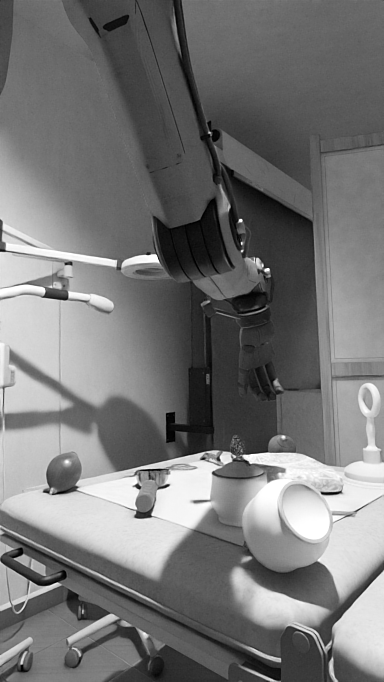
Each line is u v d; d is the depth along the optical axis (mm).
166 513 715
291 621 425
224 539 598
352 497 790
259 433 2546
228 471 666
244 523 512
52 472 853
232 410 2361
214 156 440
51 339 1855
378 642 373
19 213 1793
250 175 2484
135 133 419
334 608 460
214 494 662
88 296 1510
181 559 542
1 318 1699
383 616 406
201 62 2172
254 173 2541
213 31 1978
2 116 1773
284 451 1058
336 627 413
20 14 1870
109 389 2065
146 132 415
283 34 2001
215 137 2326
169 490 859
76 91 2066
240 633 447
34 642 1515
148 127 413
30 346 1780
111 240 2151
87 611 1710
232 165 2342
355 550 564
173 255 471
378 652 366
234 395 2387
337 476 816
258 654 428
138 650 1462
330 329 1296
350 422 1256
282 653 400
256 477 652
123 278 2189
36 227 1846
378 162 1313
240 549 566
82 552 636
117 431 2080
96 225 2088
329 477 811
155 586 532
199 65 2193
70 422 1891
